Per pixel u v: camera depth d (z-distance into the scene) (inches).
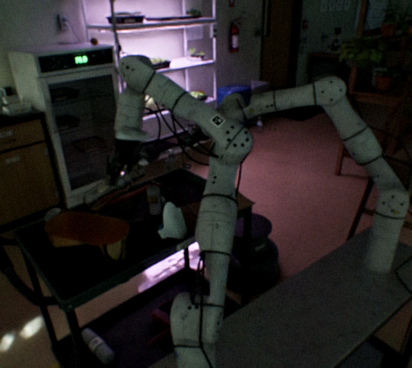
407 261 48.75
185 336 28.60
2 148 98.72
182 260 94.99
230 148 33.20
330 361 37.85
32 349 71.55
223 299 29.58
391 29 116.62
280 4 208.35
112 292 85.15
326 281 48.62
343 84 42.82
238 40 179.75
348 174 138.40
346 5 251.75
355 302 45.09
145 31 146.31
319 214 113.22
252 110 46.07
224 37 178.74
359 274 49.65
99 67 111.38
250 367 37.52
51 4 118.44
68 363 60.44
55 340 61.03
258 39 197.43
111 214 56.87
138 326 66.96
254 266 81.35
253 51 197.60
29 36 116.78
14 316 79.43
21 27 114.35
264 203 120.51
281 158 154.62
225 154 33.82
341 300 45.47
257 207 118.31
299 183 132.90
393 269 50.34
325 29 243.07
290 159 153.33
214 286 29.03
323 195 124.15
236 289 84.05
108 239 48.23
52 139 108.24
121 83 121.47
